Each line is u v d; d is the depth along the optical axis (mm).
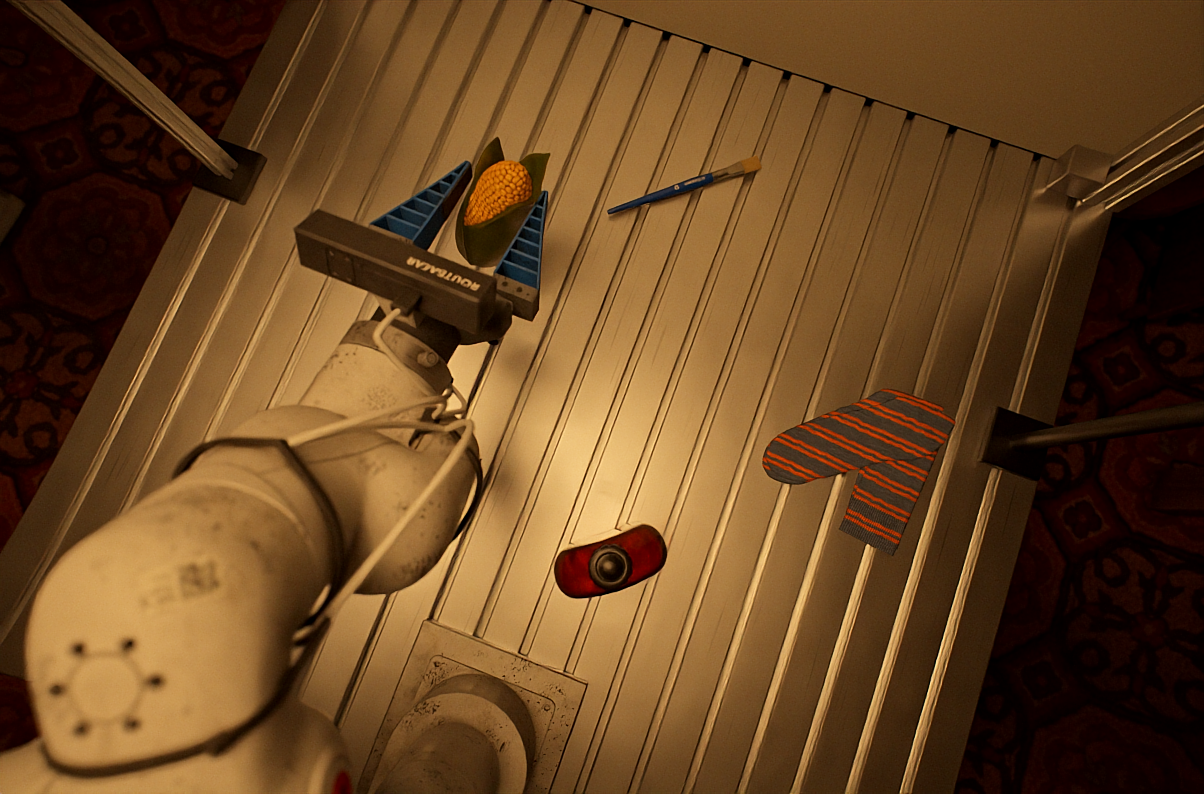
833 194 780
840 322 756
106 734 214
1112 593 1439
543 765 661
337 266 430
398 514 345
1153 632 1427
